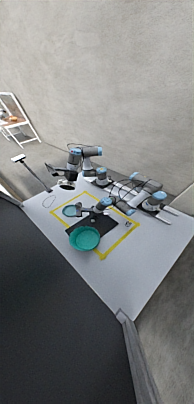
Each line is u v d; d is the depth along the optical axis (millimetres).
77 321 316
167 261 668
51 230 851
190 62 832
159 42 852
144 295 576
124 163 2097
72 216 921
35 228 797
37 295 291
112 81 1235
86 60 1242
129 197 1014
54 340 224
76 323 307
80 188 1136
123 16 867
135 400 241
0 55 2032
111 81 1241
